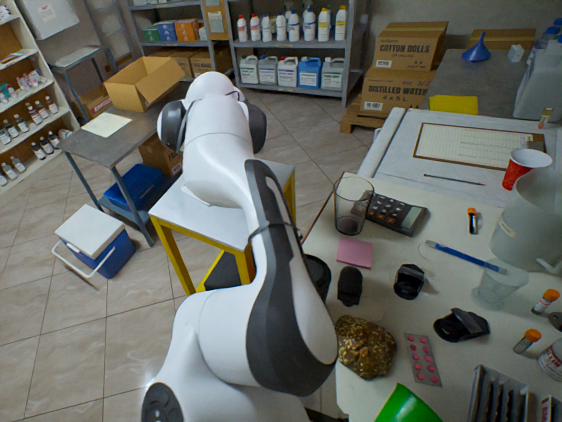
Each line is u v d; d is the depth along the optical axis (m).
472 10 2.257
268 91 3.393
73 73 3.469
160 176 2.251
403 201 0.896
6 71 2.942
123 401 1.483
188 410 0.273
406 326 0.663
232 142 0.455
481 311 0.651
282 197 0.394
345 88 2.704
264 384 0.284
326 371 0.270
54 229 2.538
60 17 2.955
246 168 0.401
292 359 0.263
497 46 1.929
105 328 1.784
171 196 1.199
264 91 3.414
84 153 1.831
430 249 0.774
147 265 2.044
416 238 0.804
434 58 2.172
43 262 2.291
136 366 1.588
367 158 1.140
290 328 0.269
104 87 2.133
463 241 0.769
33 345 1.813
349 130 2.518
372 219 0.865
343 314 0.711
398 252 0.788
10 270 2.311
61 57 3.323
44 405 1.554
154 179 2.191
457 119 1.180
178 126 0.576
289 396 0.360
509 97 1.343
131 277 2.003
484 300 0.664
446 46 2.473
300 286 0.302
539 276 0.673
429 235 0.802
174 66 2.112
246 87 3.588
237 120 0.487
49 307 1.983
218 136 0.461
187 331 0.340
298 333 0.267
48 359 1.728
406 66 2.263
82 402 1.523
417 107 2.281
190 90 0.694
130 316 1.802
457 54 1.695
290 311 0.277
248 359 0.284
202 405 0.282
